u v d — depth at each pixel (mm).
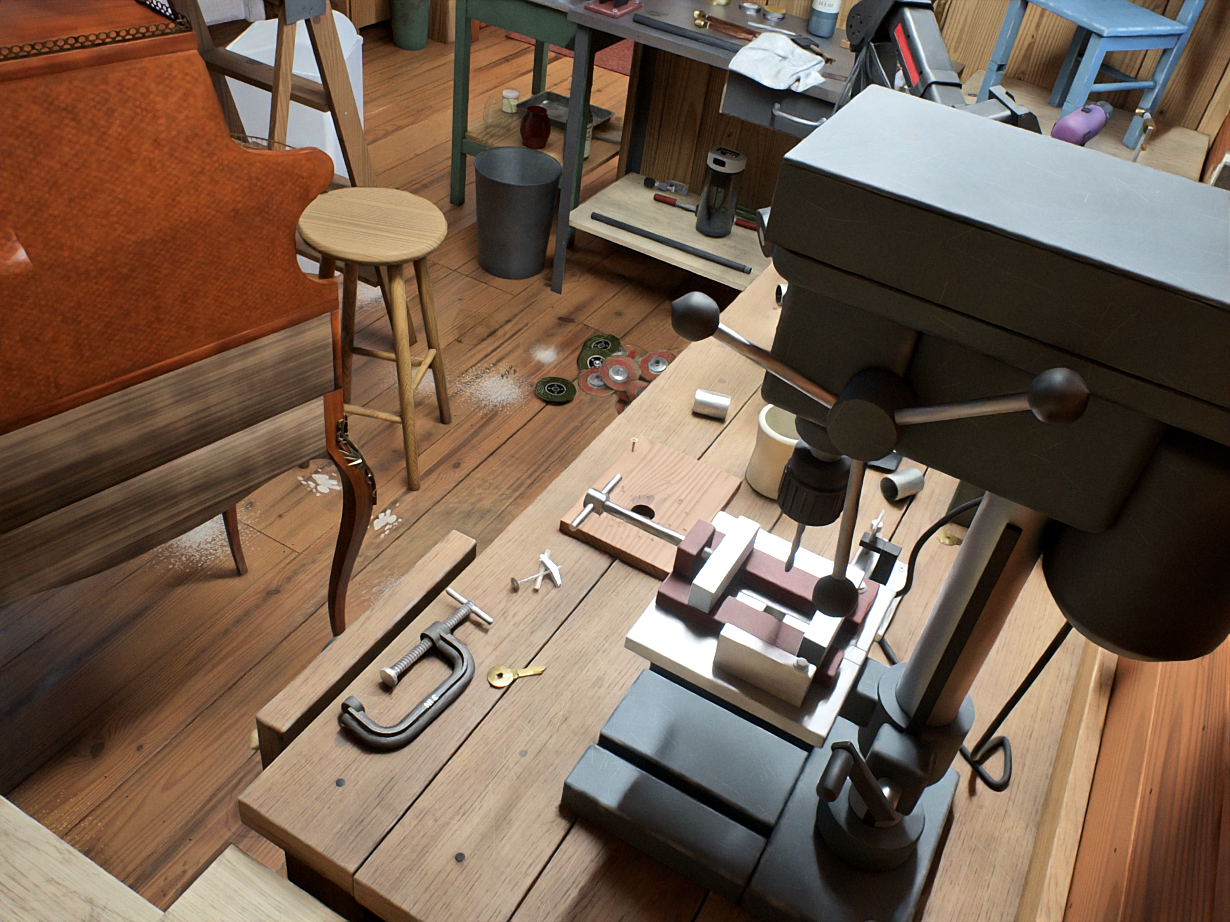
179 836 1768
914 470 1280
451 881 834
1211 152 2587
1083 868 820
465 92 3429
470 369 2922
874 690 782
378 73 4533
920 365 585
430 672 990
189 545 2279
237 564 2196
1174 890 604
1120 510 578
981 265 515
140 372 1320
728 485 1236
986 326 532
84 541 1386
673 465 1252
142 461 1392
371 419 2695
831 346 604
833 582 620
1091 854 815
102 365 1274
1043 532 641
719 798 888
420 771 907
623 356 3009
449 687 961
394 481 2524
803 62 2611
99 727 1908
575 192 3404
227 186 1279
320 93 2341
